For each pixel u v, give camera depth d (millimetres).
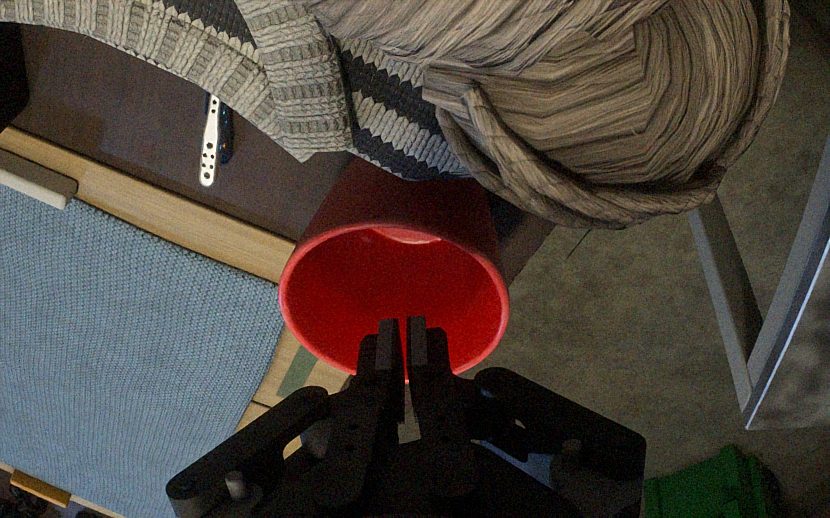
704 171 162
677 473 2422
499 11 113
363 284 371
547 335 1966
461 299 355
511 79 134
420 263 389
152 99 354
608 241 1710
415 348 219
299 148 234
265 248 414
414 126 232
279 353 482
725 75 137
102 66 341
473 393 198
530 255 404
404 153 241
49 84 351
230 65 218
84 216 406
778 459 2342
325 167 376
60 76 347
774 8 129
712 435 2251
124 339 488
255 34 207
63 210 404
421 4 116
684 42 131
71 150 381
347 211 286
